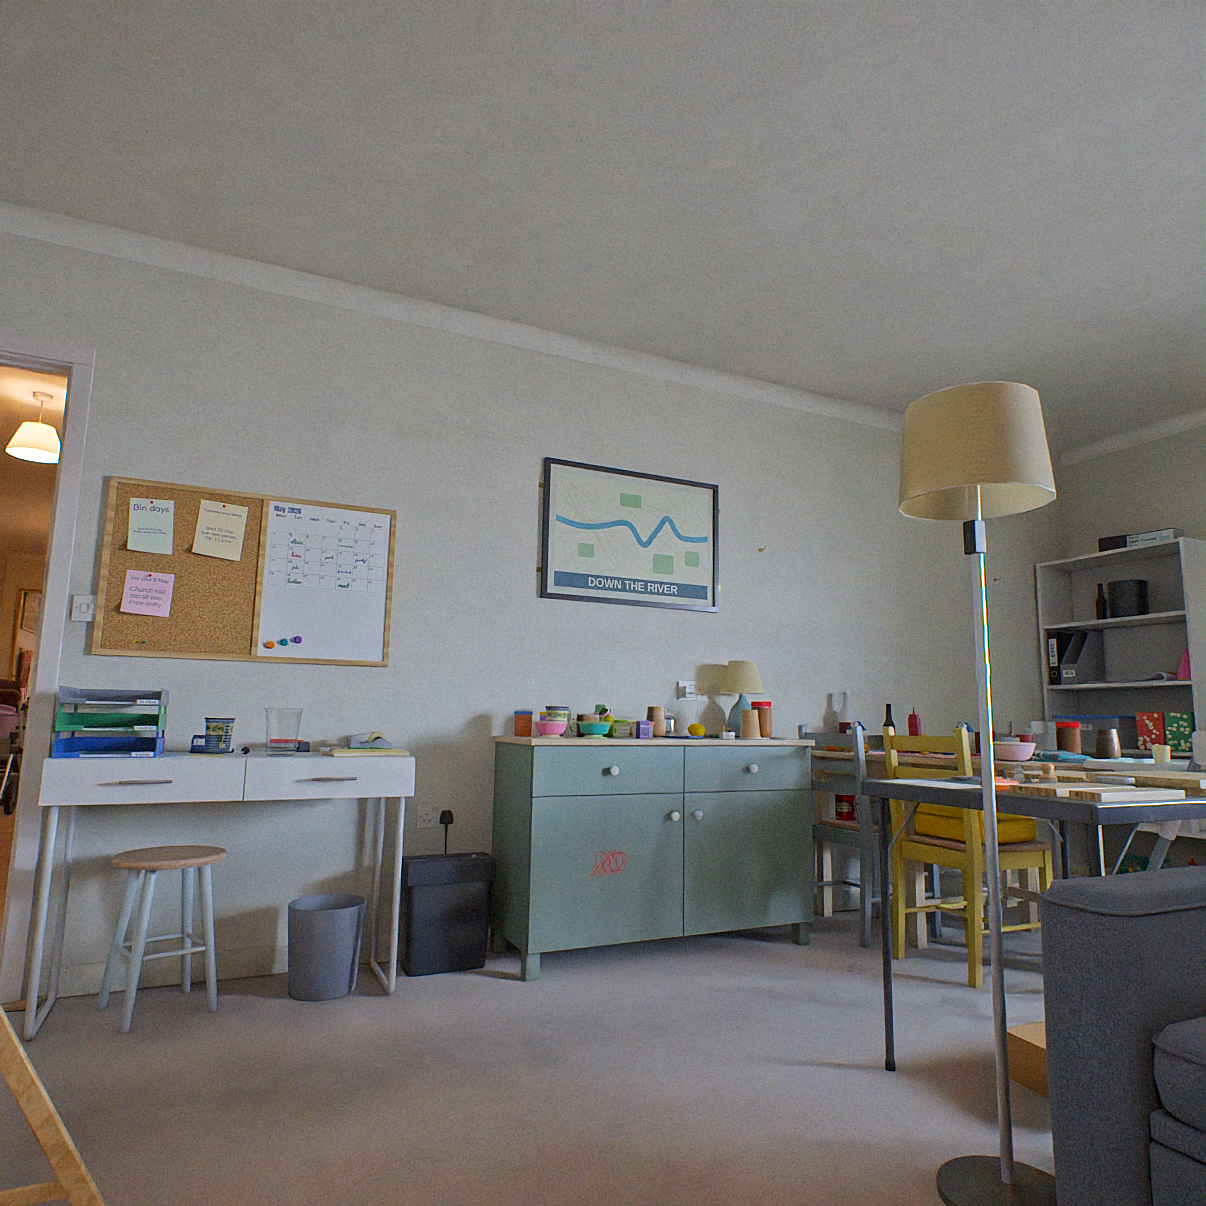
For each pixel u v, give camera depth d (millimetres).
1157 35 1908
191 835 2670
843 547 4057
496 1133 1697
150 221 2697
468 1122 1741
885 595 4141
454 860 2807
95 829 2557
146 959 2263
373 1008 2409
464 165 2398
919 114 2168
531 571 3310
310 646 2890
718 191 2496
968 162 2350
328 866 2839
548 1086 1918
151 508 2723
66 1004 2400
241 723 2775
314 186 2504
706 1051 2136
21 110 2207
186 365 2839
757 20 1885
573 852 2777
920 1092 1918
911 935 3171
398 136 2282
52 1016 2305
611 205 2573
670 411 3704
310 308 3051
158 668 2688
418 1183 1511
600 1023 2320
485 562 3229
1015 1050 1989
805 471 4010
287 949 2739
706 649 3631
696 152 2327
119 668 2639
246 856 2732
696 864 2979
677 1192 1496
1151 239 2705
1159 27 1886
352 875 2870
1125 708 4385
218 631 2767
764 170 2398
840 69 2023
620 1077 1972
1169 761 2888
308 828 2827
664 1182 1527
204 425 2841
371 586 3009
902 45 1948
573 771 2814
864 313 3225
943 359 3619
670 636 3558
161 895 2612
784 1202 1470
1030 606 4614
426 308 3216
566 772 2802
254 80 2089
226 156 2376
